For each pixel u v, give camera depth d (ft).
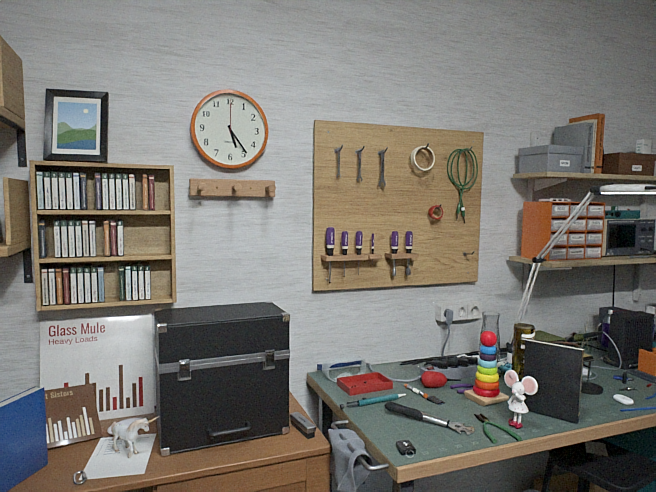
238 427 4.386
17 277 4.675
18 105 4.329
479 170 6.343
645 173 6.654
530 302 6.863
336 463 4.185
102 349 4.921
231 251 5.387
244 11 5.190
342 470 4.145
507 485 7.174
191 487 3.987
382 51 5.801
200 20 5.042
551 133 6.835
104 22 4.731
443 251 6.265
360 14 5.658
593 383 5.361
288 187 5.549
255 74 5.295
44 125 4.485
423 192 6.075
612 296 7.576
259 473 4.188
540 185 6.587
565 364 4.517
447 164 6.142
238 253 5.417
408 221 6.038
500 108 6.486
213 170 5.234
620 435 6.797
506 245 6.742
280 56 5.373
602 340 6.825
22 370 4.767
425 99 6.070
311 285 5.765
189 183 5.090
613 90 7.172
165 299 4.924
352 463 3.947
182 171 5.121
